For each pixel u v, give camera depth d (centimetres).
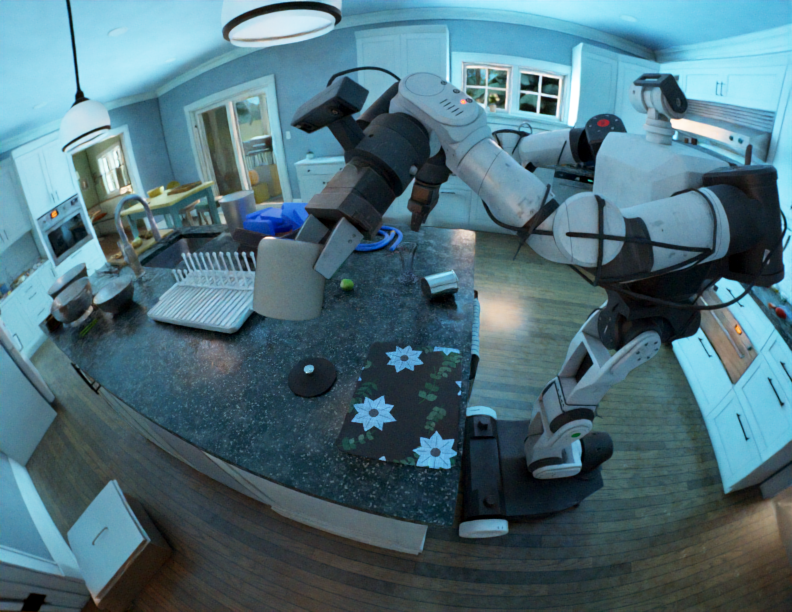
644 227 23.0
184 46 184.5
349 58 275.4
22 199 133.1
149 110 319.3
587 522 95.4
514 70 248.3
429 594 81.0
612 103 214.5
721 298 112.7
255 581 80.6
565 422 72.0
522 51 230.1
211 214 293.1
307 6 32.5
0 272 128.0
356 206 27.1
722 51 69.1
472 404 153.8
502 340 192.2
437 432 47.0
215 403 51.5
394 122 29.1
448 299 77.1
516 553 91.0
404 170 30.6
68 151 58.5
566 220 25.4
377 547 97.7
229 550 89.8
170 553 80.1
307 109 25.9
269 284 27.0
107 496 75.7
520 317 210.6
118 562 53.1
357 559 93.4
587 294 232.7
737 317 95.6
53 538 49.2
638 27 123.9
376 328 68.8
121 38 93.3
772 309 67.5
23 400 89.8
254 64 288.3
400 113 30.7
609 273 25.5
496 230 334.3
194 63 261.2
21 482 58.7
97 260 271.9
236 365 59.8
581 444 96.4
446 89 28.3
